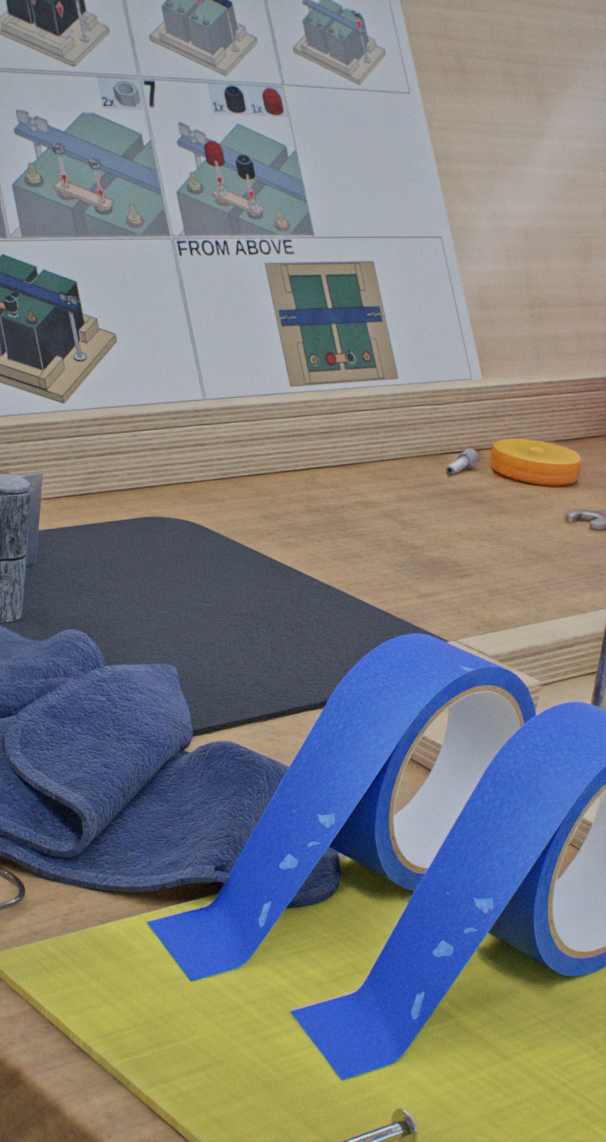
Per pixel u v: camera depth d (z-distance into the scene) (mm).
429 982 497
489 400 1112
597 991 532
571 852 622
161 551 857
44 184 952
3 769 577
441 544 931
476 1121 464
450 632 811
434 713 550
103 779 575
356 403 1038
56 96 965
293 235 1055
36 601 776
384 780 543
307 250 1060
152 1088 460
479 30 1189
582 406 1170
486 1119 465
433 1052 491
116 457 939
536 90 1215
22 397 923
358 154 1099
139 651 738
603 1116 472
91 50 985
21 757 578
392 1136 444
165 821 580
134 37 1005
